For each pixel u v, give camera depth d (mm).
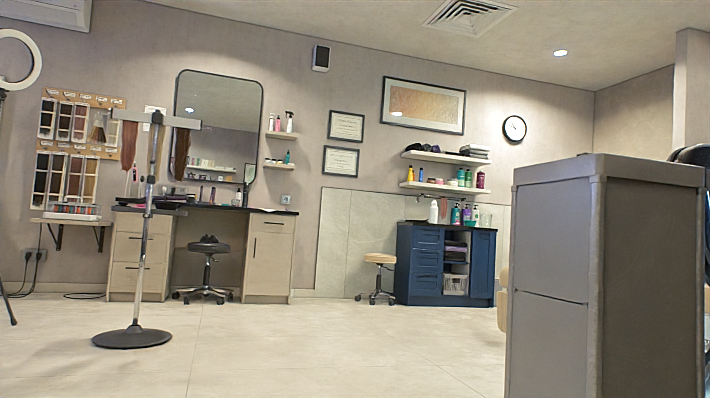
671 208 1128
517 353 1284
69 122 3657
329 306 3795
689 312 1126
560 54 4389
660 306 1101
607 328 1051
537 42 4166
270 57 4218
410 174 4383
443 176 4698
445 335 2982
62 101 3654
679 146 3711
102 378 1776
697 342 1125
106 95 3790
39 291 3567
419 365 2238
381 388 1864
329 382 1891
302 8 3827
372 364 2195
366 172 4444
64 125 3646
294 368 2047
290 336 2645
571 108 5238
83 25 3662
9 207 3549
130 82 3849
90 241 3697
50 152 3610
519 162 4989
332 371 2041
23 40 2701
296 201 4219
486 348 2706
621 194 1085
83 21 3643
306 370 2030
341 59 4428
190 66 4001
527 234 1286
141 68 3881
